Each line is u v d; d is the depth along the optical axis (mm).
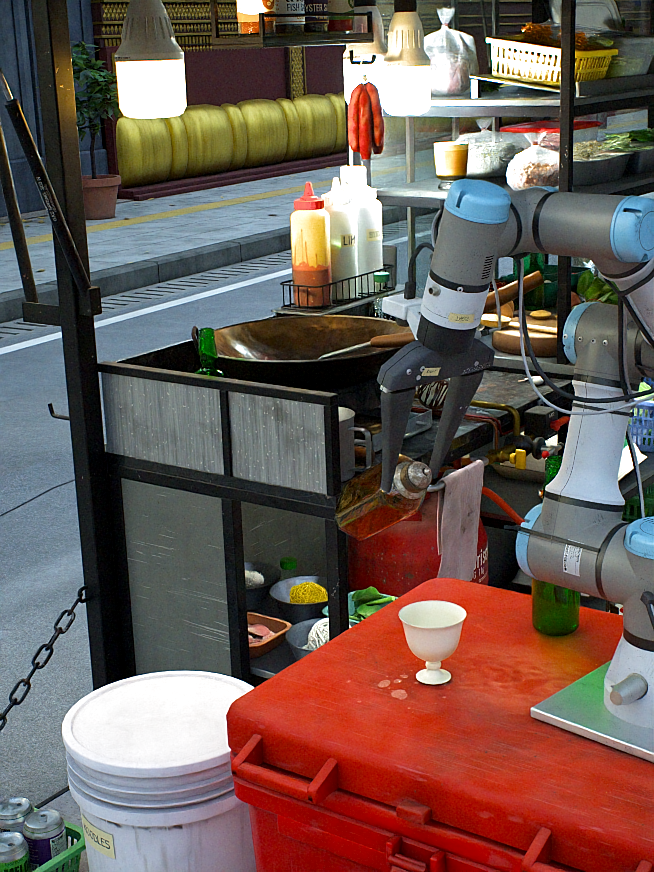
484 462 2504
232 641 2409
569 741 1497
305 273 2763
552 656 1699
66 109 2294
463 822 1431
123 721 2058
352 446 2267
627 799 1382
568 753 1472
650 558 1461
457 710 1573
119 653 2577
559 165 2767
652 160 3196
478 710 1571
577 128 3406
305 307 2817
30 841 2194
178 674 2197
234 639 2405
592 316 1556
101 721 2060
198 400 2317
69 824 2269
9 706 2399
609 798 1385
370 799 1511
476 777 1432
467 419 2586
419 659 1703
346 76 2859
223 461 2310
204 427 2324
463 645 1738
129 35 2311
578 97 2803
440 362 1430
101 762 1938
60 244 2309
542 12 3600
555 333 2937
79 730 2036
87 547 2499
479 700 1594
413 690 1624
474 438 2544
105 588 2523
